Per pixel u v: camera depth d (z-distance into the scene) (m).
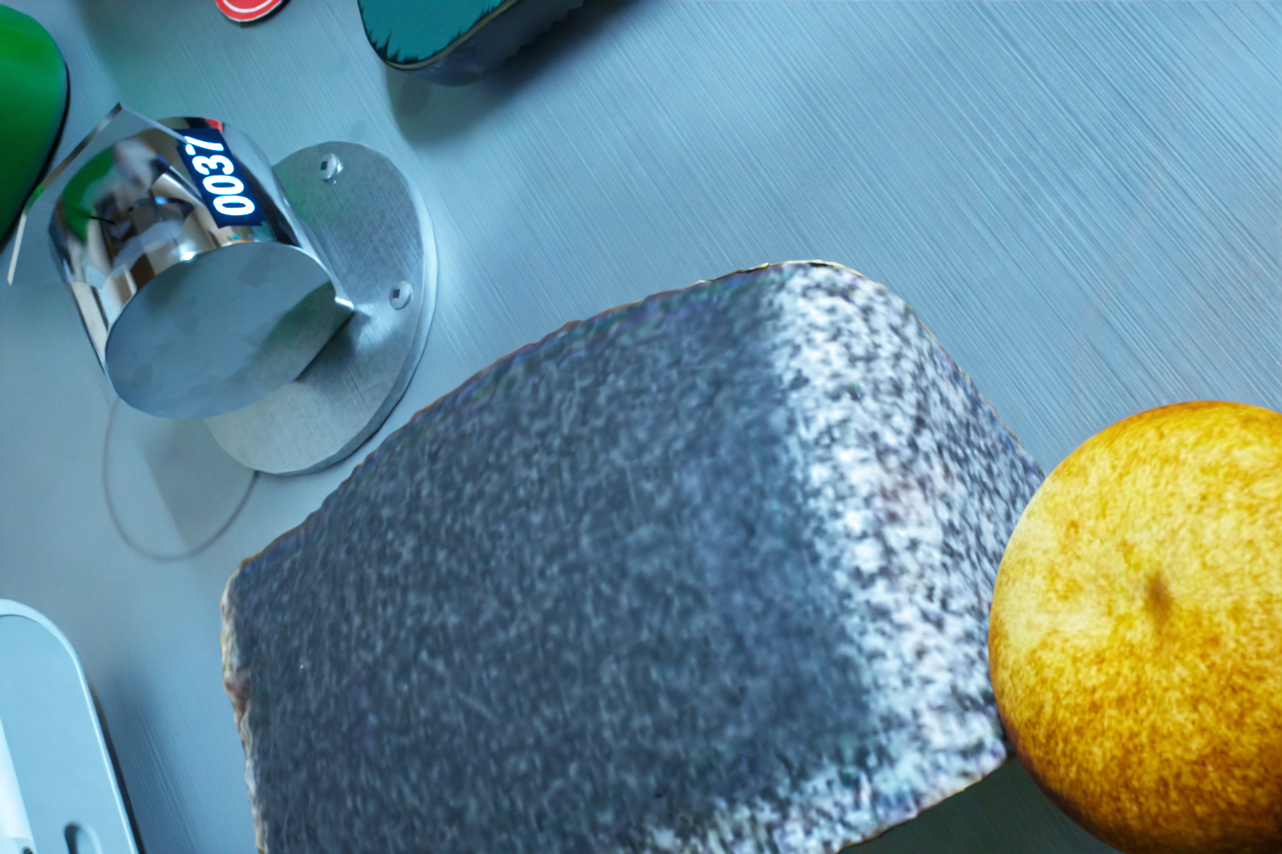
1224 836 0.266
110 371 0.461
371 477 0.355
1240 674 0.262
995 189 0.399
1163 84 0.382
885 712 0.294
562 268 0.460
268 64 0.531
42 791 0.479
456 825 0.321
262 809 0.362
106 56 0.571
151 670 0.514
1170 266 0.375
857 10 0.426
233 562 0.504
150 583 0.520
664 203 0.446
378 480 0.352
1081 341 0.383
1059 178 0.391
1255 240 0.366
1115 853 0.361
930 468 0.314
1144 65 0.385
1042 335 0.387
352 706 0.338
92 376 0.549
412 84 0.498
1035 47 0.400
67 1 0.586
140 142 0.447
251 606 0.372
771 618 0.301
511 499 0.327
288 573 0.368
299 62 0.524
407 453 0.349
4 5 0.580
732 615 0.303
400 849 0.329
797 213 0.425
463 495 0.334
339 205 0.499
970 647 0.300
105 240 0.458
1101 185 0.386
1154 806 0.268
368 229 0.492
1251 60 0.373
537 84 0.474
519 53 0.480
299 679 0.352
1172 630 0.268
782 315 0.320
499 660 0.320
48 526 0.548
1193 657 0.265
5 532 0.558
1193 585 0.267
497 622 0.321
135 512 0.528
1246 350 0.364
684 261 0.440
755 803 0.299
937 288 0.403
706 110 0.444
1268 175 0.367
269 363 0.480
